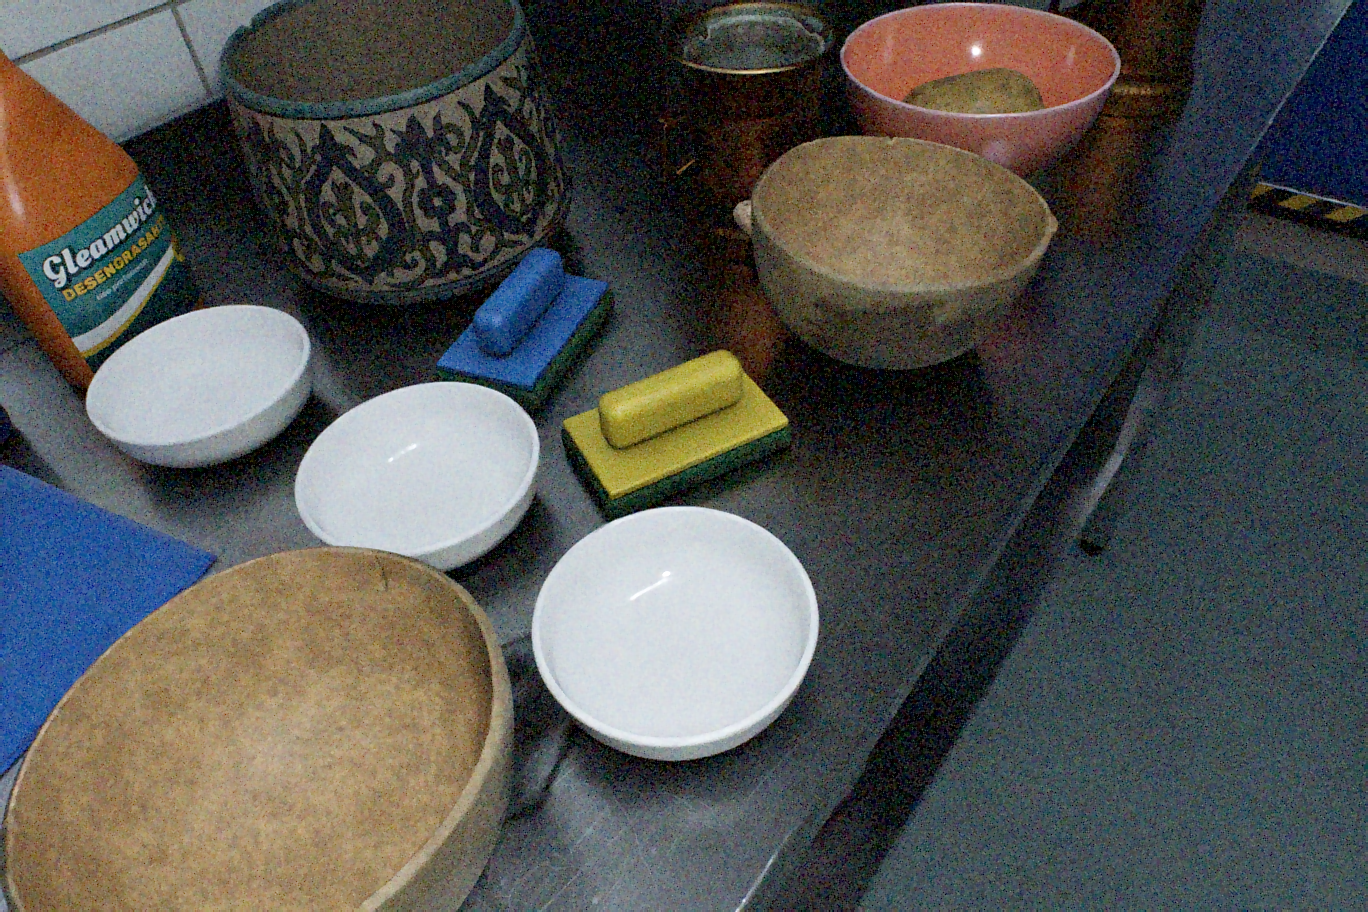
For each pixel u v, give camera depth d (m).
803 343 0.578
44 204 0.512
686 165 0.617
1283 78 0.790
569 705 0.367
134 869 0.335
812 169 0.573
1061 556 1.232
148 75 0.634
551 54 0.711
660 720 0.399
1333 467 1.612
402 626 0.384
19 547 0.490
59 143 0.517
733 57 0.631
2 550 0.490
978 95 0.610
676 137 0.762
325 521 0.470
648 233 0.675
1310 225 2.121
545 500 0.498
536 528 0.485
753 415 0.506
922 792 1.020
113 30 0.606
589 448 0.495
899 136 0.602
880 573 0.453
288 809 0.377
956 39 0.701
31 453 0.546
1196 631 1.401
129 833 0.341
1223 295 1.959
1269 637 1.387
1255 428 1.686
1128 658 1.375
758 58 0.632
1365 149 1.970
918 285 0.464
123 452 0.542
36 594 0.468
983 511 0.477
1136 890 1.151
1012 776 1.260
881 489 0.491
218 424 0.547
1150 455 1.654
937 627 0.434
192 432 0.544
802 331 0.519
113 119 0.627
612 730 0.358
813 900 0.948
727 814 0.374
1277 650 1.371
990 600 1.190
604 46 0.674
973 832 1.211
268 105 0.522
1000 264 0.555
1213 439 1.673
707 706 0.402
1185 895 1.144
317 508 0.469
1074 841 1.196
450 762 0.376
